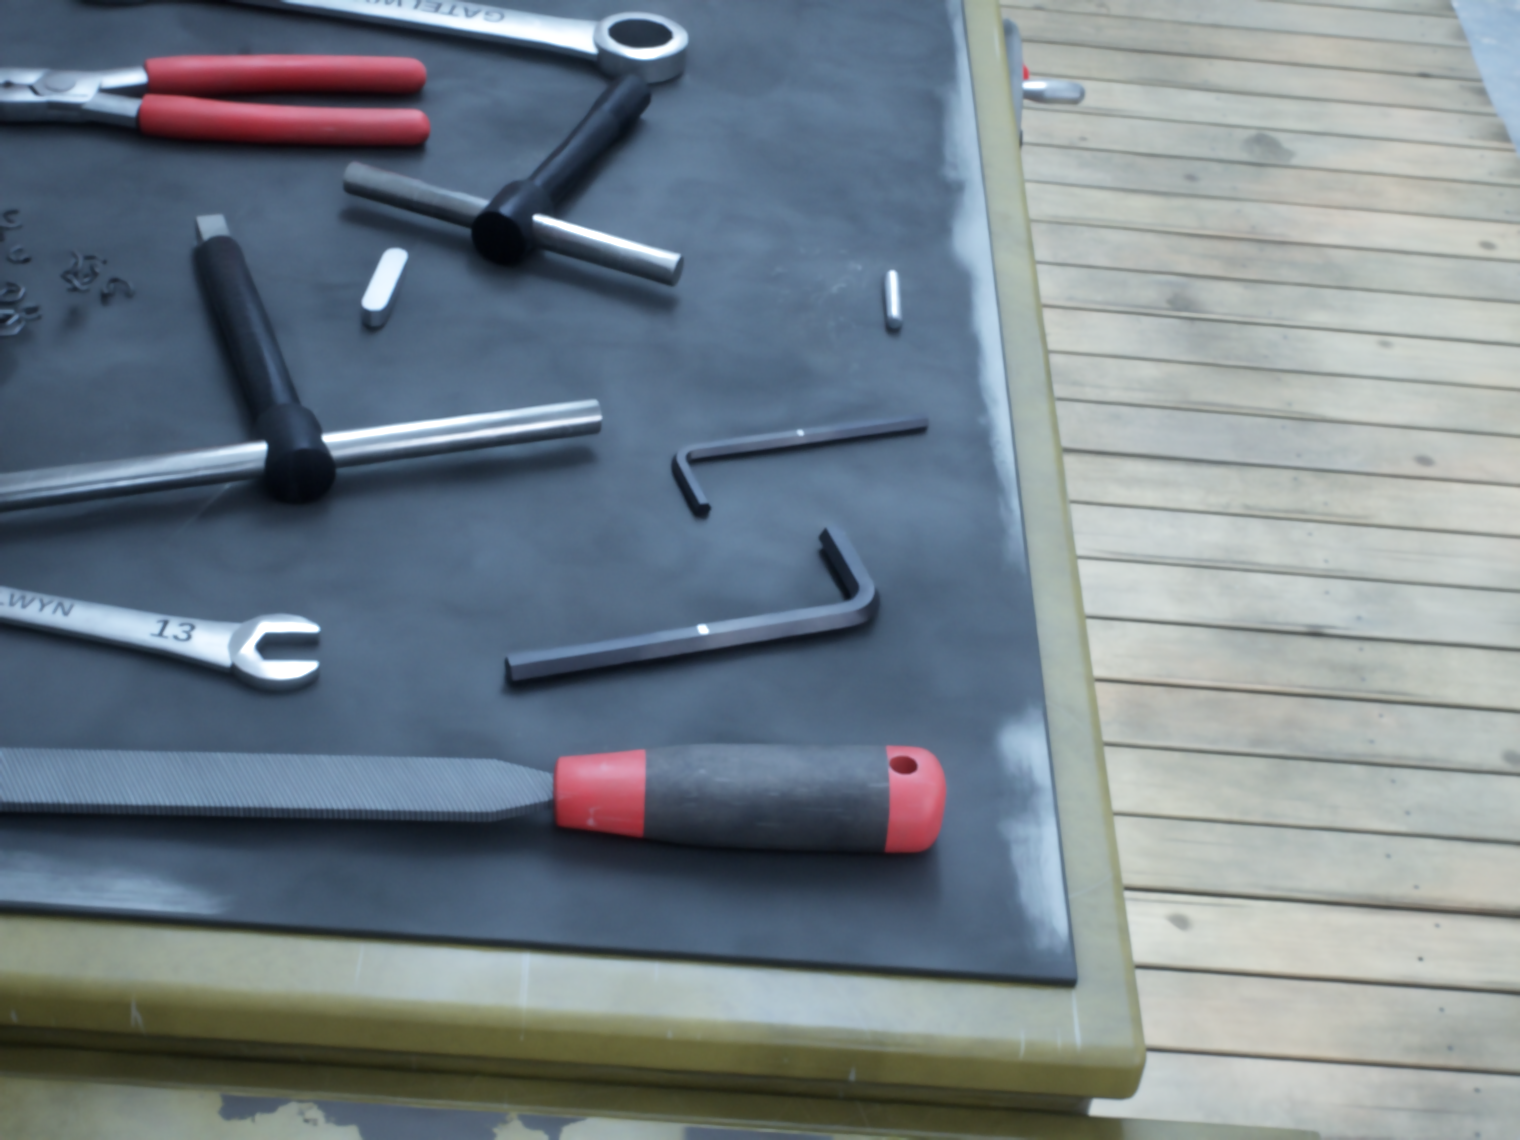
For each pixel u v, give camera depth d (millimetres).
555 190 967
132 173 974
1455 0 4177
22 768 720
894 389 913
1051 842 747
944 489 872
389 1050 692
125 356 885
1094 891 738
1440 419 3092
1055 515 871
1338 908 2452
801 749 730
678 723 771
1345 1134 2242
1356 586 2829
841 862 733
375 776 726
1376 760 2618
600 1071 706
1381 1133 2247
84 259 896
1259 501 2933
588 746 760
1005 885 733
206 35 1059
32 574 795
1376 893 2472
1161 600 2779
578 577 818
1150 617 2755
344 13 1073
